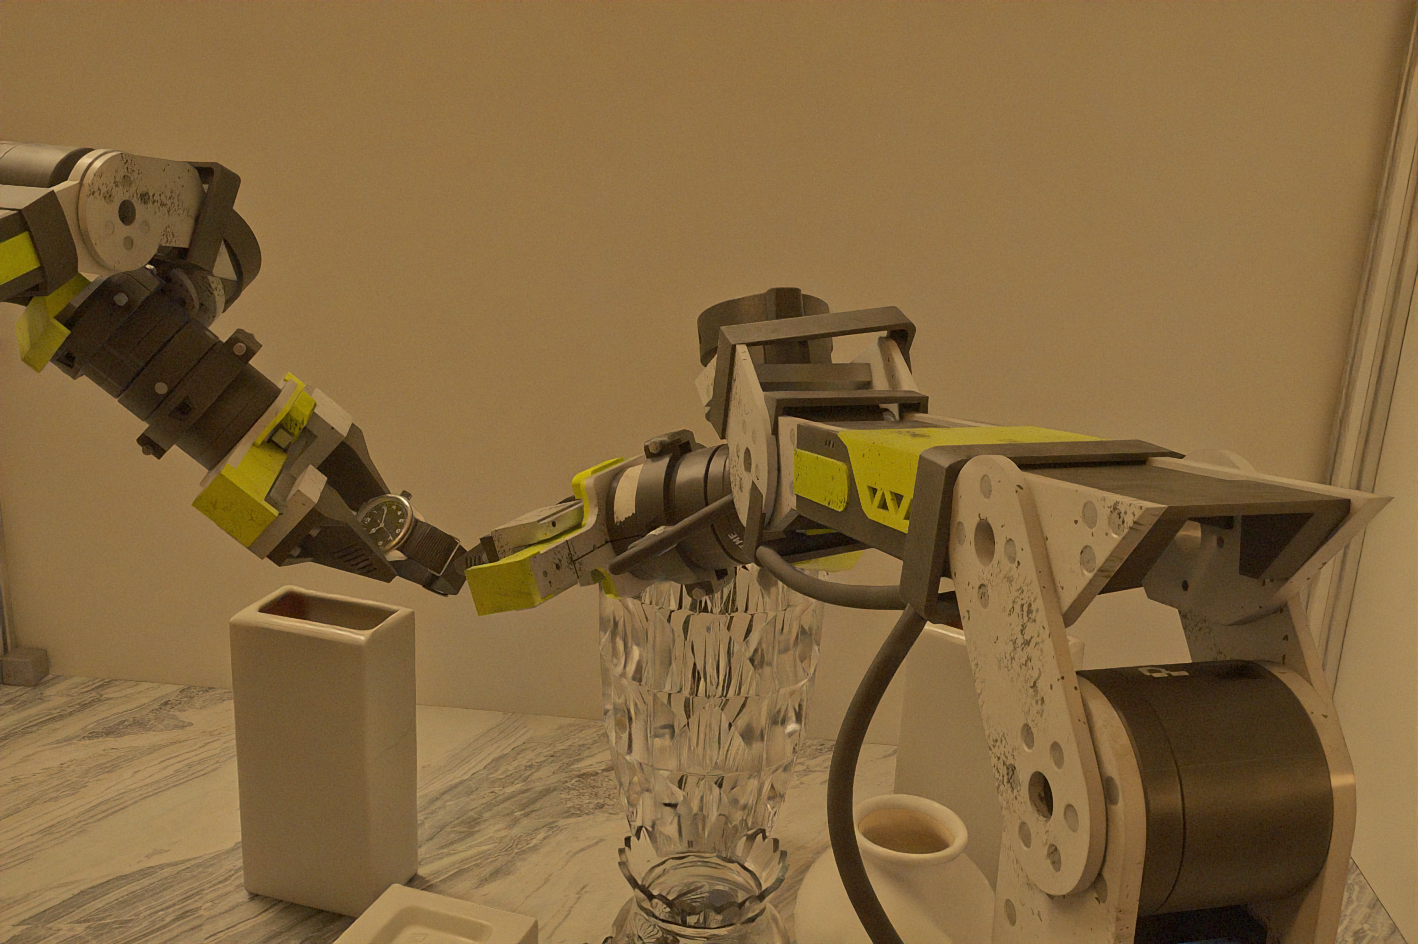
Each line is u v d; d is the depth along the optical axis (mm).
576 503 647
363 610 952
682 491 615
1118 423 1126
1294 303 1086
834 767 377
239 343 689
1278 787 303
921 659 955
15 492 1237
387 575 709
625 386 1156
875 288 1113
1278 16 1028
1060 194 1079
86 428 1213
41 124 1139
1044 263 1095
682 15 1067
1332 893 313
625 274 1129
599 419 1167
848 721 376
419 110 1107
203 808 1077
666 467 621
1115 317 1102
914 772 978
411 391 1175
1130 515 286
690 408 1156
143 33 1110
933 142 1076
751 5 1060
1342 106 1041
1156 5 1033
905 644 374
